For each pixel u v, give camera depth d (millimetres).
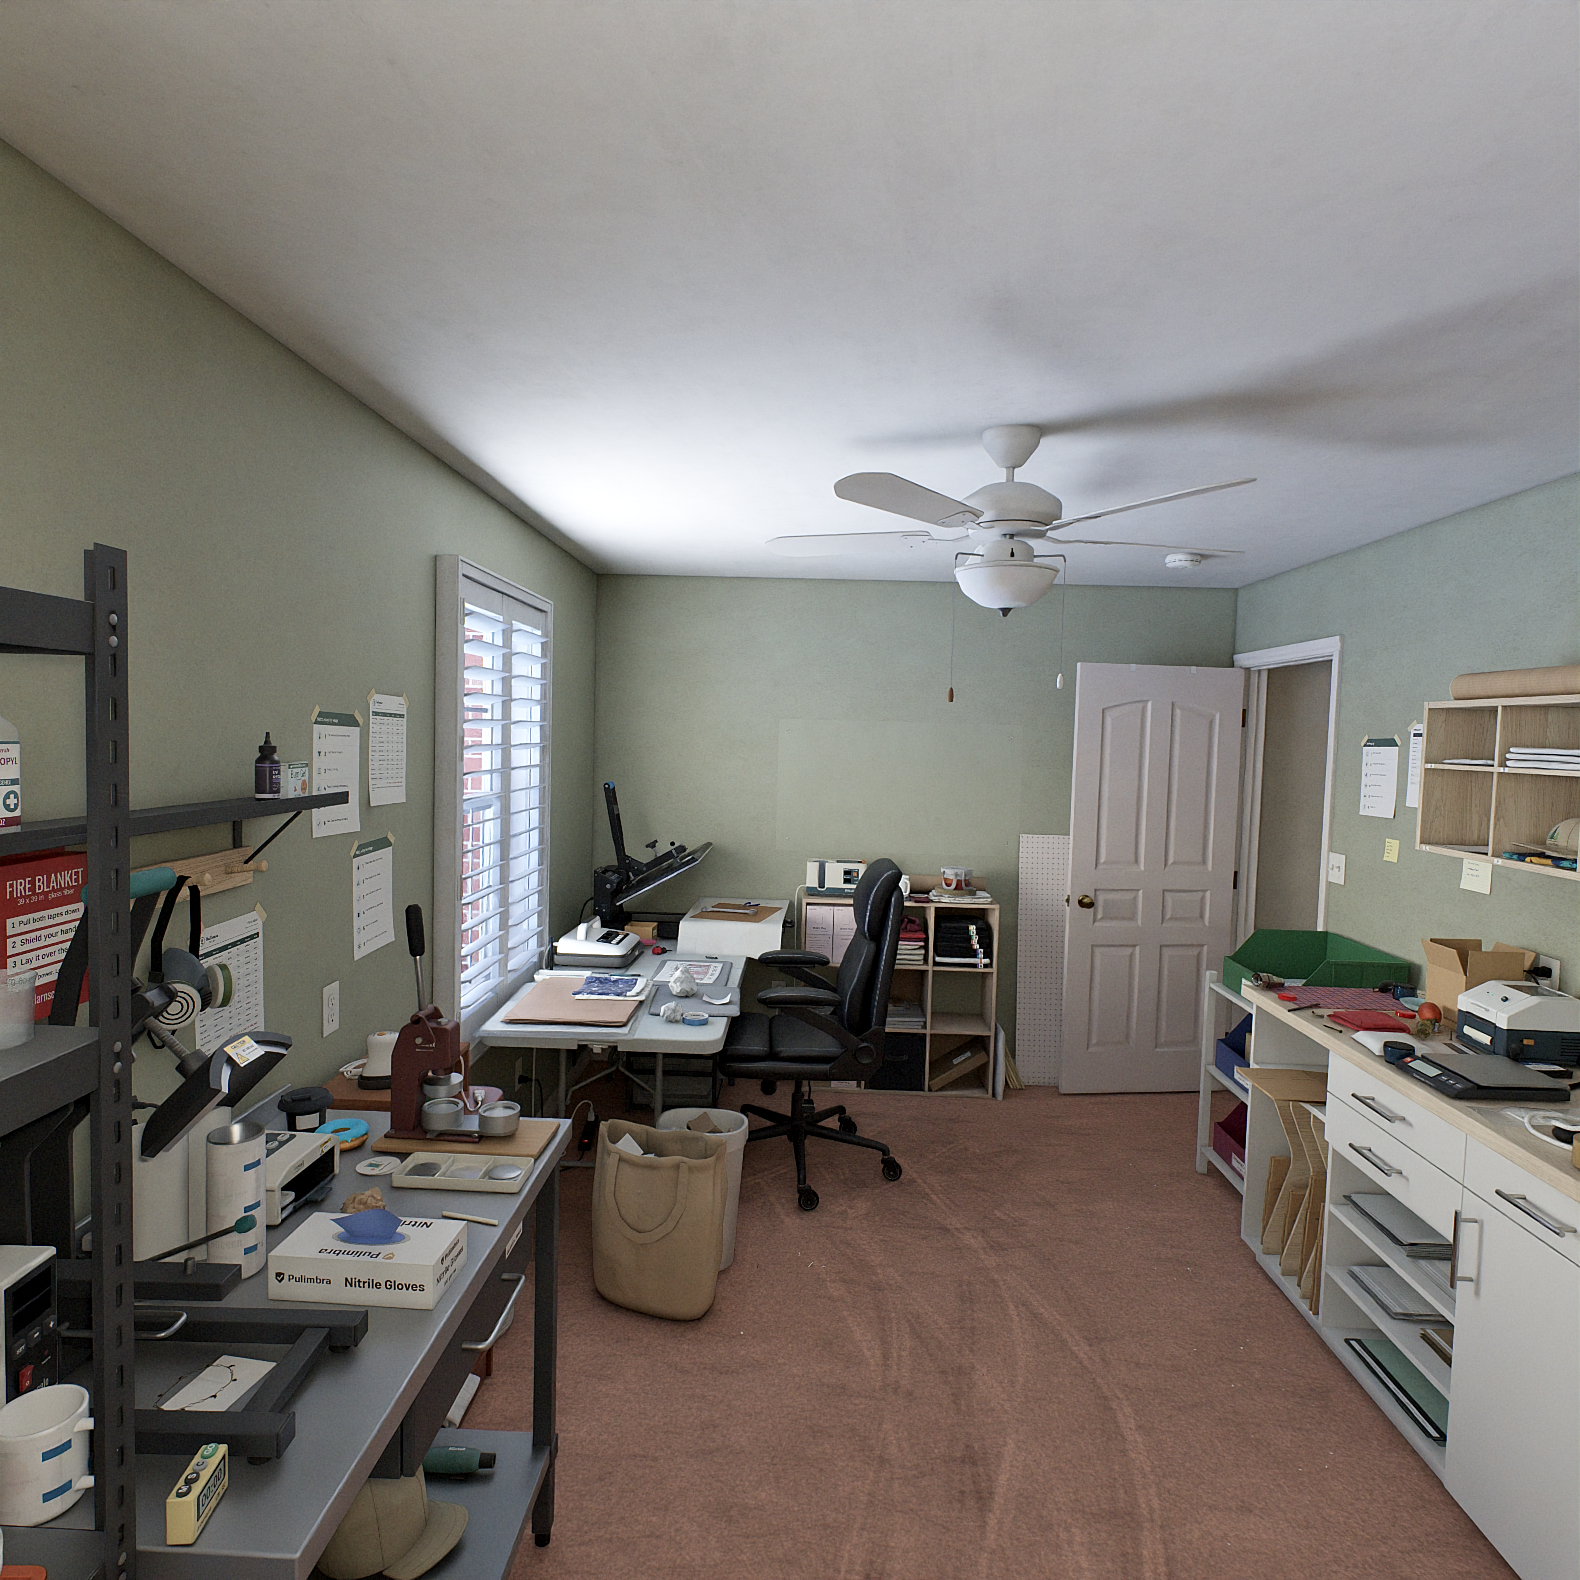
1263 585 4440
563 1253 3113
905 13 1019
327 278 1669
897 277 1608
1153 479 2801
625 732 4846
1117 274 1577
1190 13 1008
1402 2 986
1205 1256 3203
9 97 1200
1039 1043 4751
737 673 4812
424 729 2738
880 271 1589
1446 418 2218
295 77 1148
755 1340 2696
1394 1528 2107
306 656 2094
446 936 2841
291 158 1314
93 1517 975
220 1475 998
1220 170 1283
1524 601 2796
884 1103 4454
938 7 1010
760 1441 2313
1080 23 1027
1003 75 1111
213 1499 985
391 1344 1259
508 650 3230
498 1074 3491
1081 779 4531
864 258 1547
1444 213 1371
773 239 1495
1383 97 1130
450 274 1642
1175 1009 4658
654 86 1146
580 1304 2841
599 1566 1956
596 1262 2872
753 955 4110
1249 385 2048
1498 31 1022
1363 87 1114
